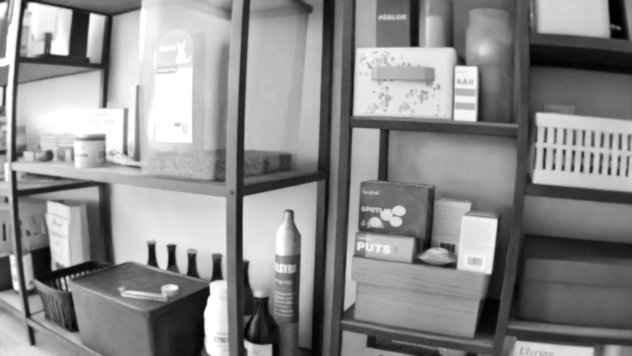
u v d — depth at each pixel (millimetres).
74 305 1097
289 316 1070
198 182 791
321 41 1078
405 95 748
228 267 772
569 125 638
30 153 1460
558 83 855
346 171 804
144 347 927
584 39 607
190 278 1128
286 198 1159
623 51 580
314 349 1123
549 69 860
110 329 971
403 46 831
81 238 1396
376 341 1089
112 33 1393
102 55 1368
